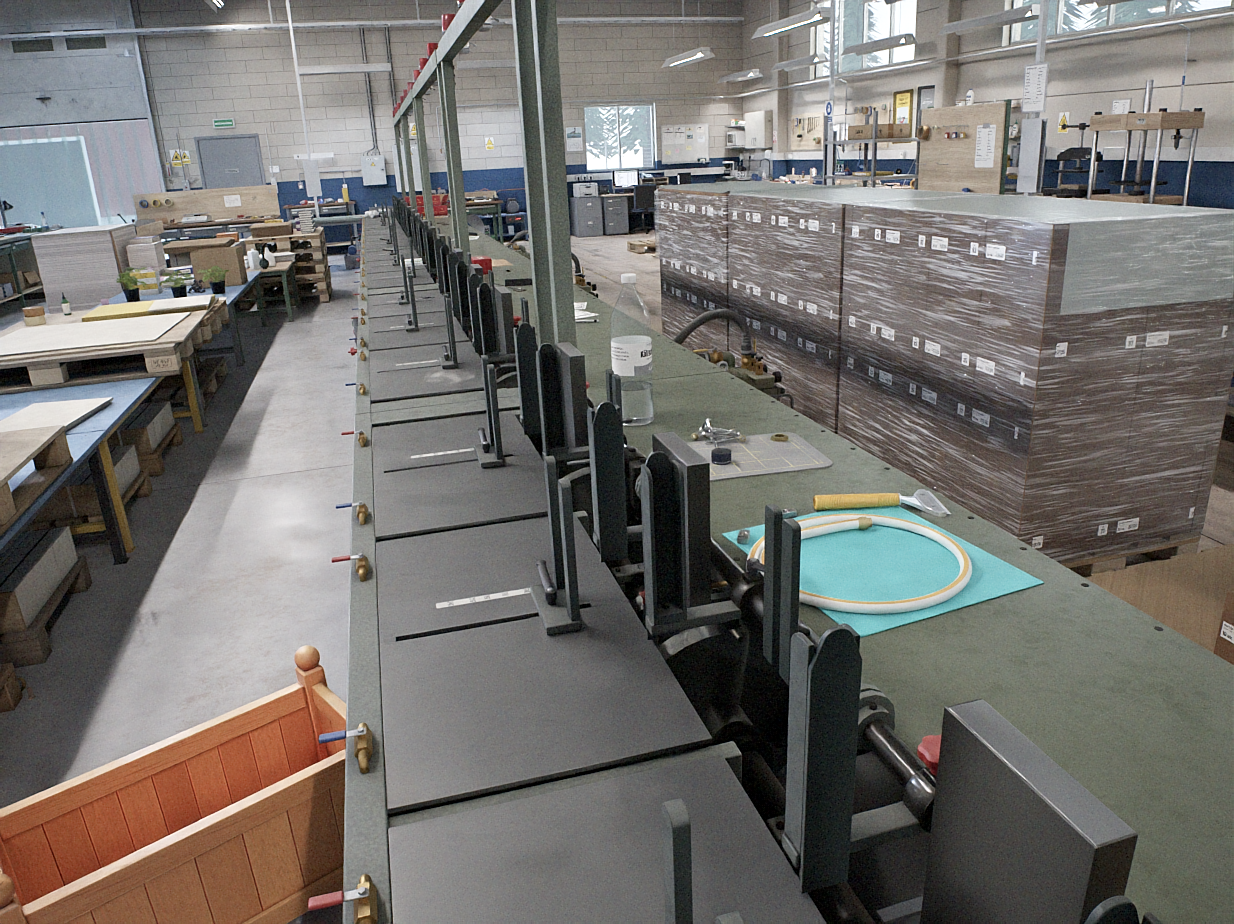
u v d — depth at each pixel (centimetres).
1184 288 264.6
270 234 973.1
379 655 106.8
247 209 1215.3
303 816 171.0
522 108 207.8
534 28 182.1
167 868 152.6
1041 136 596.6
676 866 51.9
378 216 989.5
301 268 1045.1
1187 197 756.5
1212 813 74.9
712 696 116.9
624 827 77.6
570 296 200.2
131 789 176.4
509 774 85.0
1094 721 88.1
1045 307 252.1
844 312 366.0
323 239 1056.1
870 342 349.1
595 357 256.9
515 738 90.3
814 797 66.0
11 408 378.4
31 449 271.2
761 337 450.9
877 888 114.9
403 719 94.2
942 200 354.2
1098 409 270.5
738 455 169.3
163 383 572.1
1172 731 85.8
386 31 1464.0
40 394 401.0
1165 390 275.7
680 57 1213.7
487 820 79.1
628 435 185.2
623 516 126.3
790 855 69.5
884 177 720.1
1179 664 96.6
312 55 1455.7
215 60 1417.7
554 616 111.4
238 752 191.3
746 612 106.3
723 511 144.4
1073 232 247.2
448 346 282.0
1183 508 294.8
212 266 742.3
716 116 1679.2
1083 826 47.7
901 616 109.6
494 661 104.4
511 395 220.6
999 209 299.8
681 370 237.2
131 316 508.4
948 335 299.7
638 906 69.2
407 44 1491.1
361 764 85.7
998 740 55.2
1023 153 609.9
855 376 365.6
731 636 114.5
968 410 293.4
